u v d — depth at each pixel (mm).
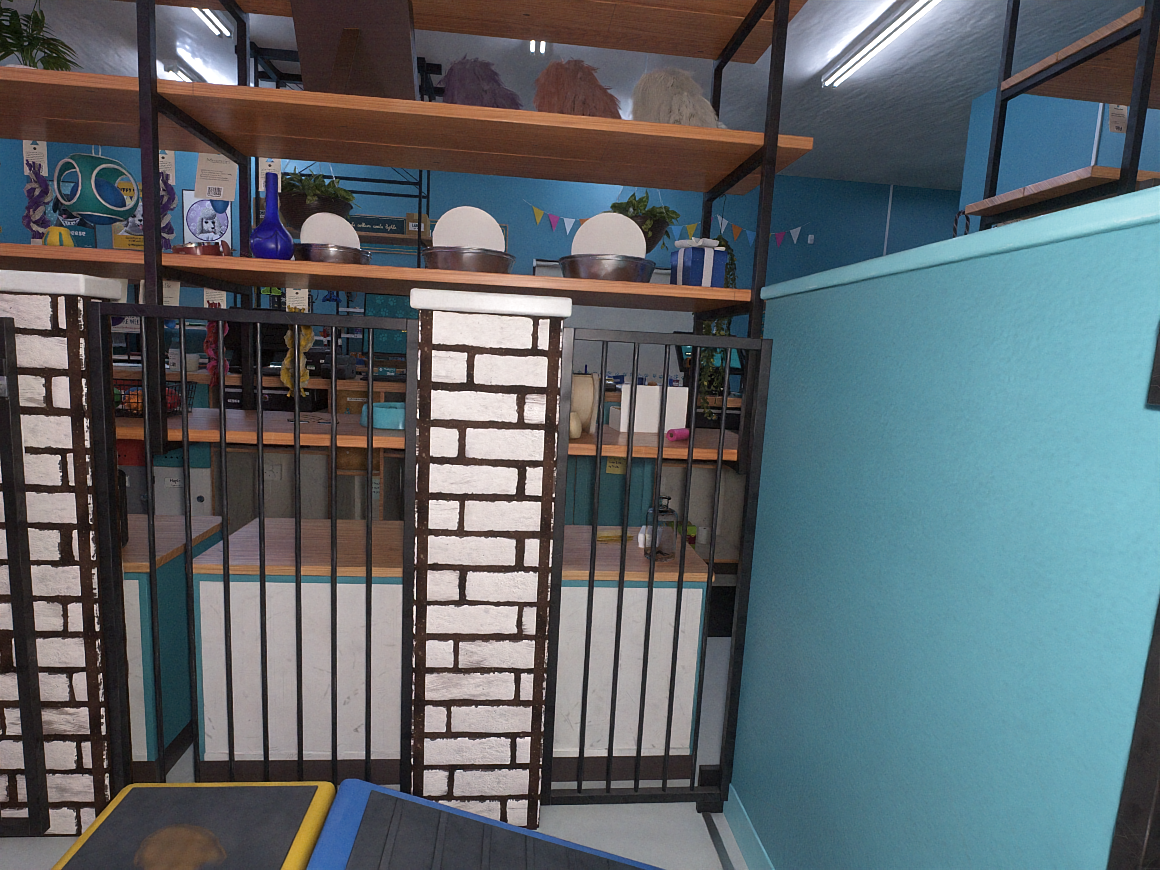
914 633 845
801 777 1146
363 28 1512
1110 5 3667
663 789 1484
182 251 1558
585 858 1239
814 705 1109
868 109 5373
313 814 1115
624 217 1599
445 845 1134
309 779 1541
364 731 1542
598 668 1579
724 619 2657
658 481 1378
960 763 749
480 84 1529
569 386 1323
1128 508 557
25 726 1246
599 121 1390
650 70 4868
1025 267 682
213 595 1460
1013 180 4612
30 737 1249
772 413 1341
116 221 1772
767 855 1274
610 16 1612
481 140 1504
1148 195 537
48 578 1262
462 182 7045
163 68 5263
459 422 1303
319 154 1681
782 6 1369
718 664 2279
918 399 857
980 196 4944
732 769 1487
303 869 1016
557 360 1299
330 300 5103
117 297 1284
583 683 1431
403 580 1346
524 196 7131
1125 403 563
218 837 1043
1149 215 537
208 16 4278
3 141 6288
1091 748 582
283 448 2934
